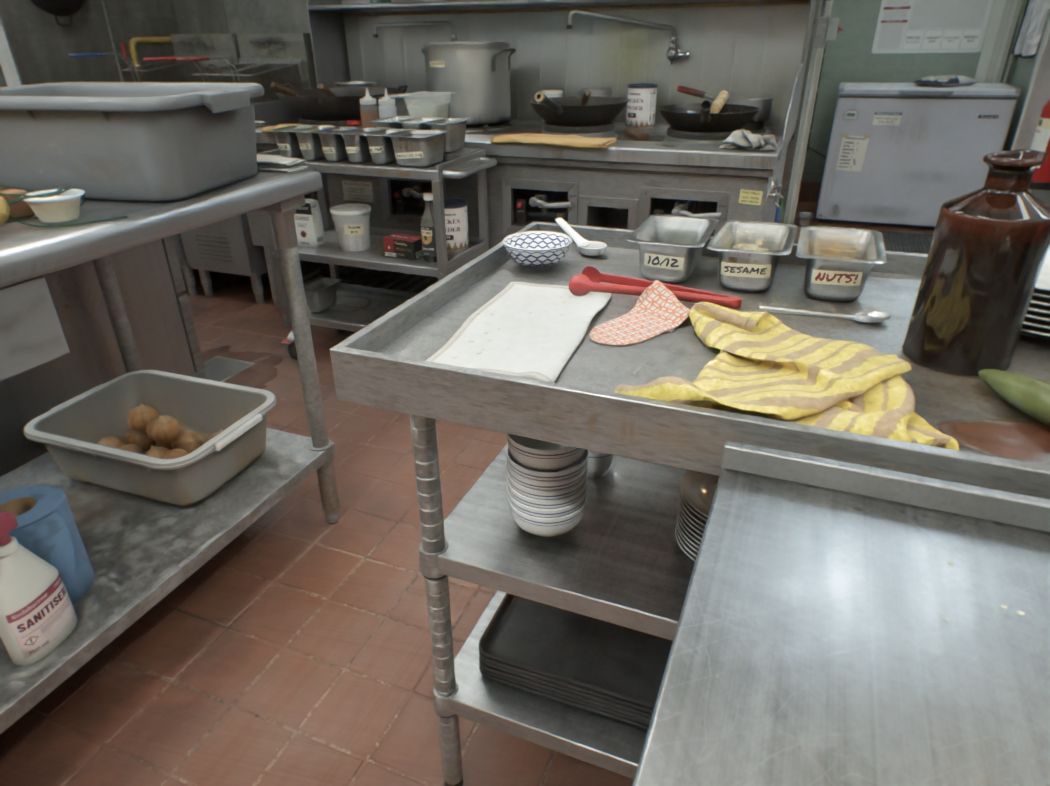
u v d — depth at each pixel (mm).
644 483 1134
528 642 1156
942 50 4607
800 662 400
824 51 4482
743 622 427
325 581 1710
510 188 2663
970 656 403
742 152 2274
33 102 1154
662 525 1037
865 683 387
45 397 1827
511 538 1015
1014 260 683
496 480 1147
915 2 4555
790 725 364
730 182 2358
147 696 1423
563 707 1101
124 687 1444
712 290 996
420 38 3499
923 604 439
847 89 4353
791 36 2900
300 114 3129
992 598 443
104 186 1233
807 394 652
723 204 2391
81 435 1734
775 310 909
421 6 3169
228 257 3359
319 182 1535
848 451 582
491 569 958
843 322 882
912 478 522
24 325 1015
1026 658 401
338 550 1814
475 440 2290
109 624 1272
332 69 3615
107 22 3669
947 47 4590
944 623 425
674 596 907
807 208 5128
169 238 2105
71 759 1302
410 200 2970
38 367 1797
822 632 419
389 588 1685
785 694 381
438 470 937
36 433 1584
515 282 1009
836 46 4816
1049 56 3926
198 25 4023
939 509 521
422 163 2329
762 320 845
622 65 3193
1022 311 714
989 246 684
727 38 2990
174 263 2137
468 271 1012
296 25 3788
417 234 2830
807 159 5177
